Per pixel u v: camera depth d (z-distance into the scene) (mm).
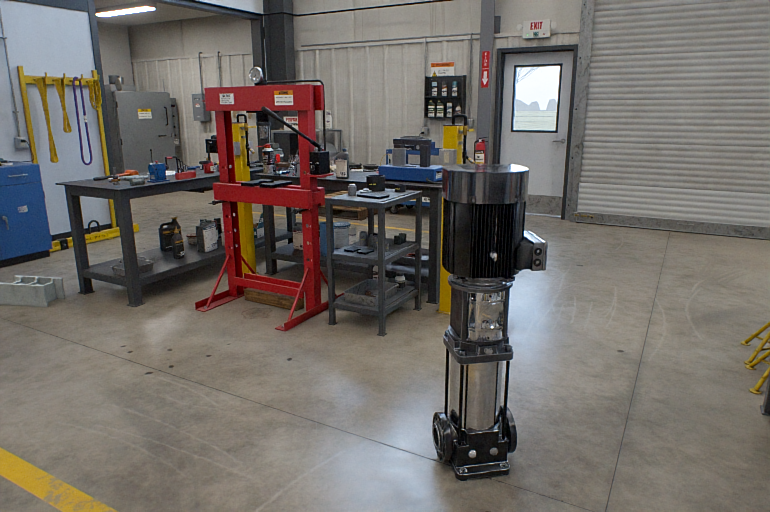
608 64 6432
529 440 2396
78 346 3363
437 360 3165
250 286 4077
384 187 3783
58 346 3364
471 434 2129
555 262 5164
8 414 2608
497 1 7087
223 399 2745
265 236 4760
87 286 4326
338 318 3805
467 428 2152
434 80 7576
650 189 6487
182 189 4290
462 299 2024
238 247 4188
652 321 3726
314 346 3357
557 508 1986
